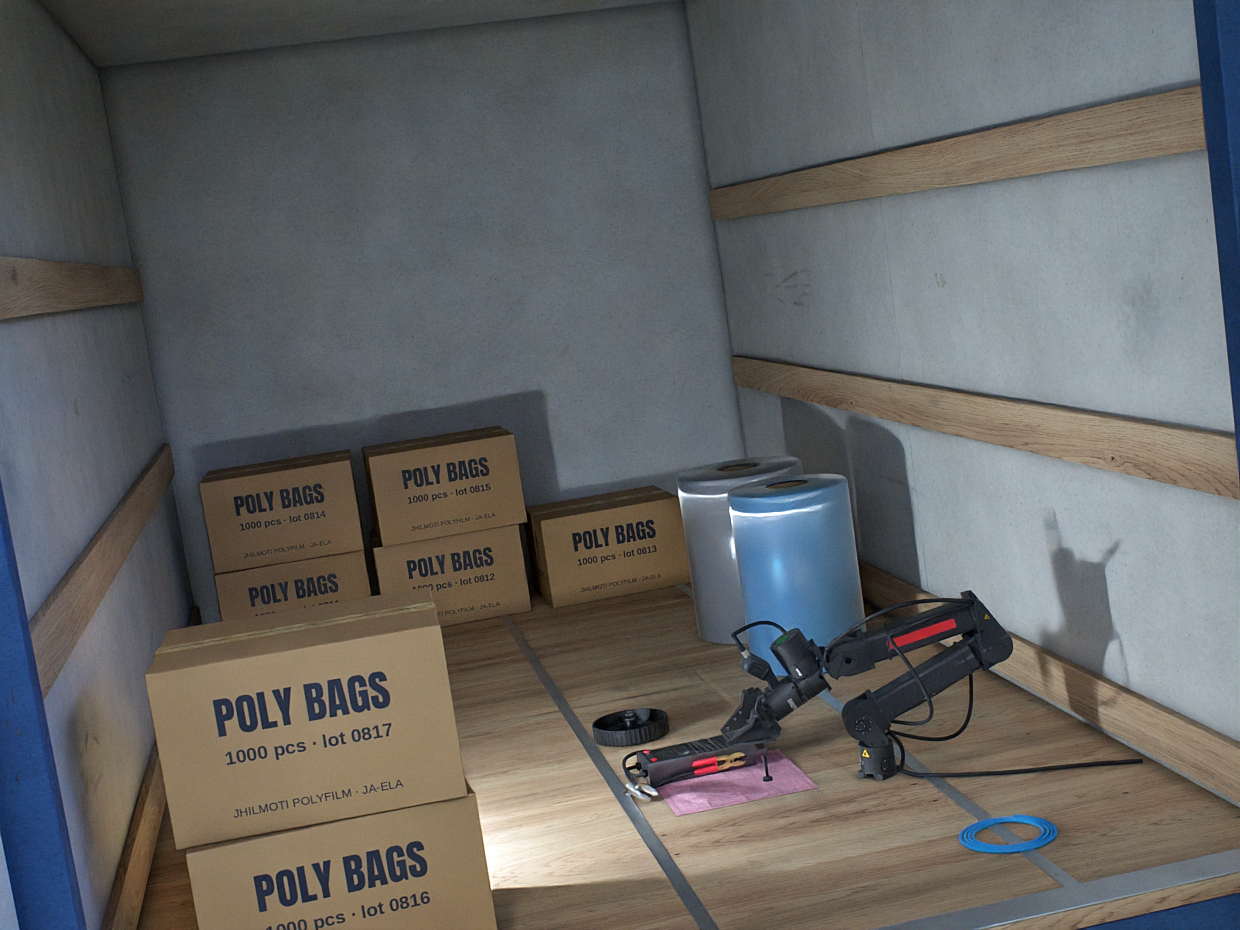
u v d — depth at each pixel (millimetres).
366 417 5084
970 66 3179
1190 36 2423
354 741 2381
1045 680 3261
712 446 5300
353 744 2381
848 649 2970
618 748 3400
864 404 4048
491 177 5086
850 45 3792
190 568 5028
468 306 5110
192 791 2353
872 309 3937
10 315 2502
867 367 4039
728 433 5305
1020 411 3169
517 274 5129
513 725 3670
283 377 5025
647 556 4843
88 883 2465
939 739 3079
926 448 3740
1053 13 2820
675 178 5194
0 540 2039
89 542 3054
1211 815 2629
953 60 3251
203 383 4983
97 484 3308
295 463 4756
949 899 2454
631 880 2696
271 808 2373
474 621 4770
